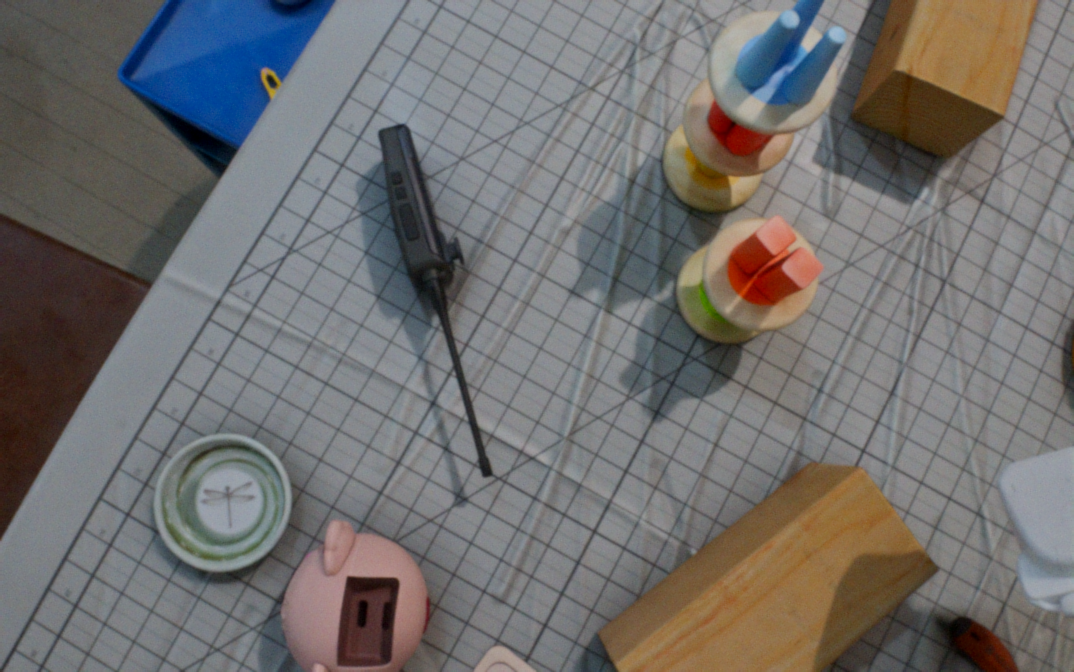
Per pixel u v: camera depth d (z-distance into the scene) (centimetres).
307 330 62.7
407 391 62.5
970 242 66.6
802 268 49.8
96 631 59.0
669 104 66.6
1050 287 66.5
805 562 53.5
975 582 63.0
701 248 64.5
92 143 158.6
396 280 63.5
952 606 62.6
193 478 59.8
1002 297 66.1
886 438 64.1
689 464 62.9
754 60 47.7
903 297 65.6
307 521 60.8
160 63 90.9
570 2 67.3
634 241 65.0
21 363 82.5
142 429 61.0
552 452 62.5
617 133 66.1
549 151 65.6
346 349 62.6
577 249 64.7
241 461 60.2
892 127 66.0
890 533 54.2
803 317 65.0
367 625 54.6
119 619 59.2
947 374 65.0
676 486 62.7
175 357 61.9
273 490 59.9
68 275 84.0
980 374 65.2
